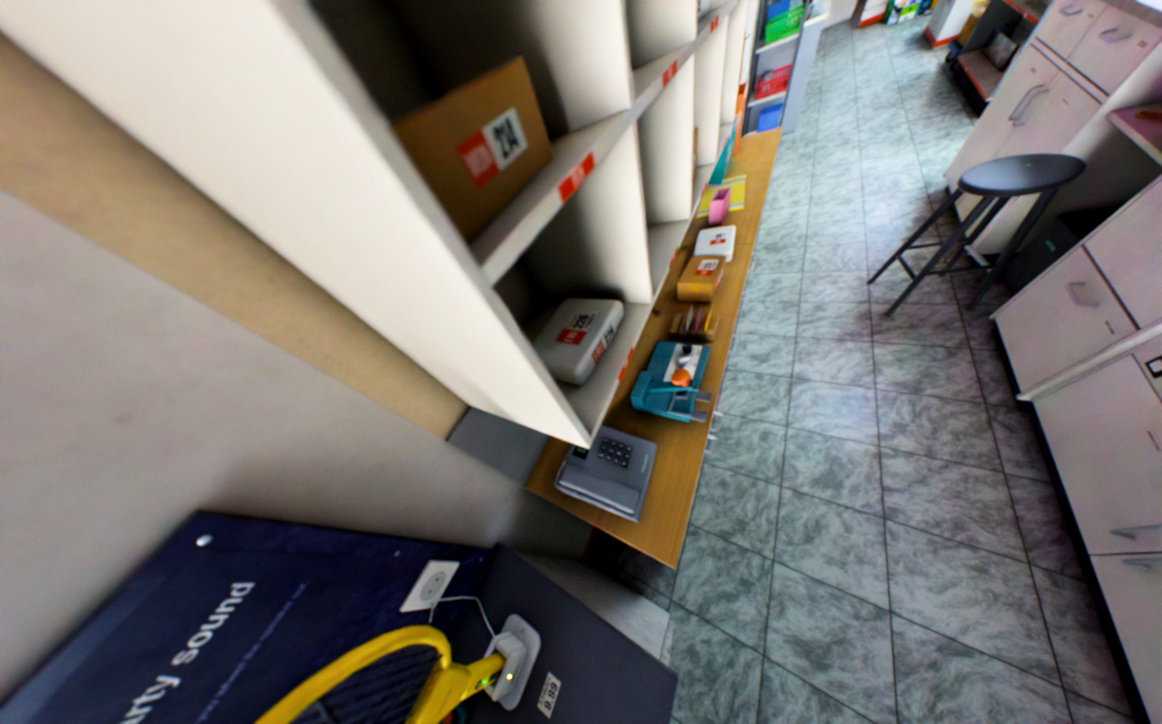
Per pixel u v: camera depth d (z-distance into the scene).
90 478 0.210
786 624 0.977
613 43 0.244
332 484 0.349
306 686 0.221
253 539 0.283
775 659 0.940
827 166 2.512
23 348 0.181
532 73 0.288
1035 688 0.749
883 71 3.223
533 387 0.258
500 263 0.173
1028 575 0.857
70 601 0.213
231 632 0.283
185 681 0.262
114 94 0.160
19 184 0.171
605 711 0.438
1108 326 0.840
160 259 0.216
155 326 0.221
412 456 0.436
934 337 1.352
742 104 1.245
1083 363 0.879
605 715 0.436
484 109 0.189
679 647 1.039
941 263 1.565
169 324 0.226
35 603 0.202
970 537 0.943
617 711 0.433
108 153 0.192
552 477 0.696
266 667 0.314
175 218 0.218
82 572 0.215
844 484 1.146
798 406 1.390
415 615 0.484
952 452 1.085
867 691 0.839
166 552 0.237
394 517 0.431
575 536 1.137
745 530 1.174
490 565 0.640
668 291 0.959
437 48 0.307
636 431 0.687
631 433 0.689
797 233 2.135
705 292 0.833
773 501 1.198
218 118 0.134
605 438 0.645
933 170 2.011
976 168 1.130
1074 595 0.809
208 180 0.201
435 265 0.157
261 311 0.267
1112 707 0.699
